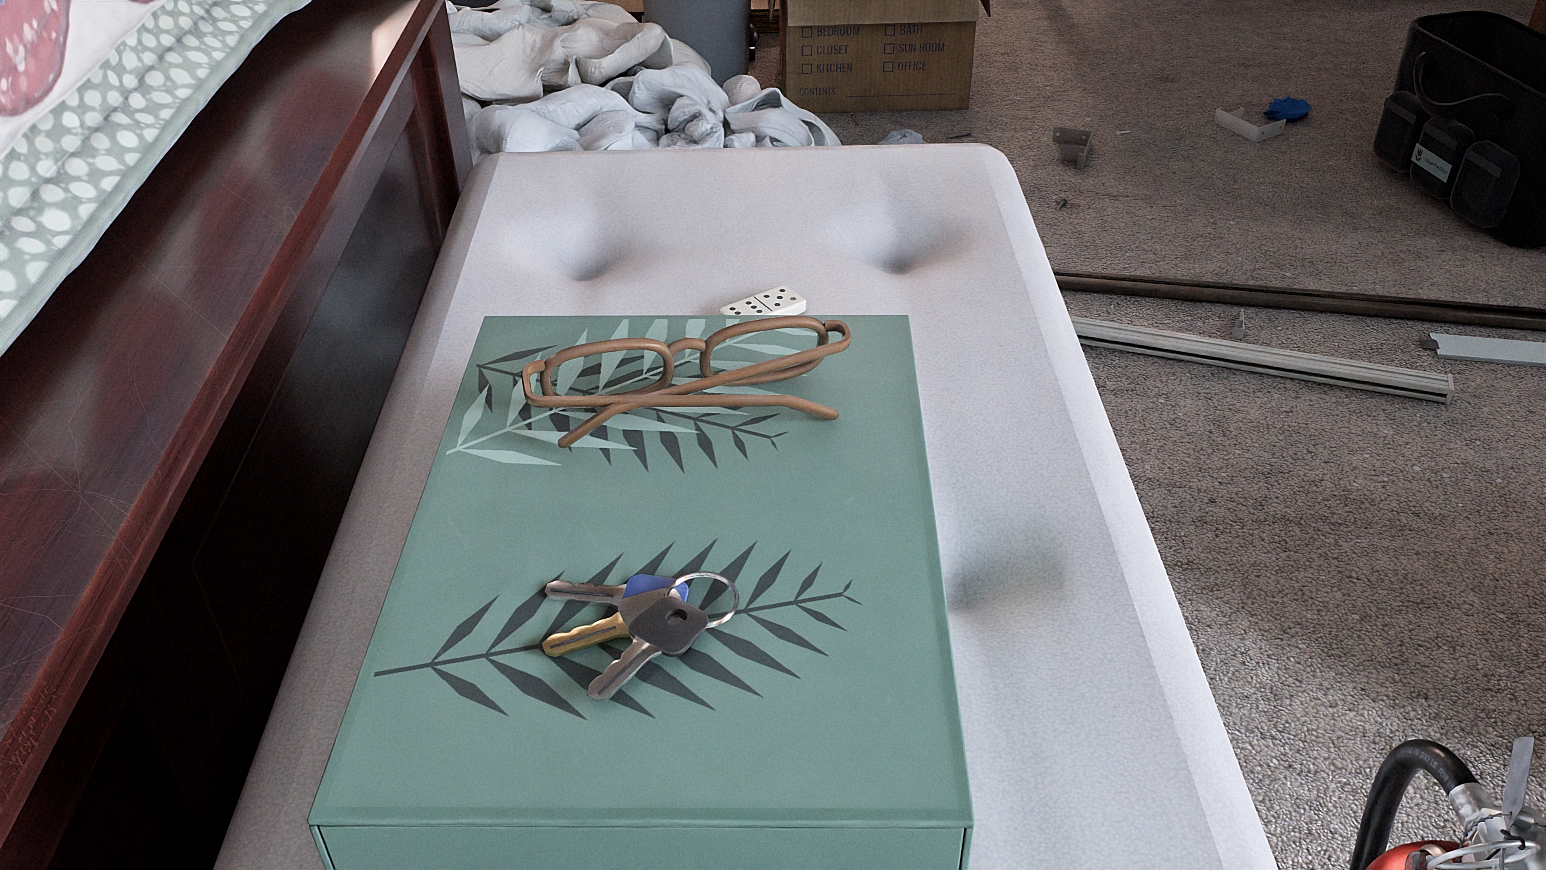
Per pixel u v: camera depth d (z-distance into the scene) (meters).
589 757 0.397
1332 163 1.923
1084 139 1.976
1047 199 1.841
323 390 0.870
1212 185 1.871
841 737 0.403
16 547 0.488
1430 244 1.729
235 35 0.834
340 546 0.608
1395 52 2.264
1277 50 2.277
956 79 2.054
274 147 0.763
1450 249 1.718
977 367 0.710
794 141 1.767
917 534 0.477
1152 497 1.324
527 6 1.901
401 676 0.424
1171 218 1.793
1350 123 2.034
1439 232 1.755
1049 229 1.772
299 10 0.947
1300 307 1.596
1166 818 0.477
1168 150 1.963
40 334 0.605
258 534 0.752
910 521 0.483
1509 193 1.689
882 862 0.391
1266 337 1.555
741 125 1.797
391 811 0.383
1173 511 1.306
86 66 0.703
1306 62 2.232
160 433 0.544
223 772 0.678
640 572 0.462
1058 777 0.493
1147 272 1.679
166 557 0.618
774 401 0.509
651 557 0.468
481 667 0.427
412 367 0.718
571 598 0.450
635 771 0.393
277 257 0.662
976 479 0.640
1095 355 1.529
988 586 0.606
